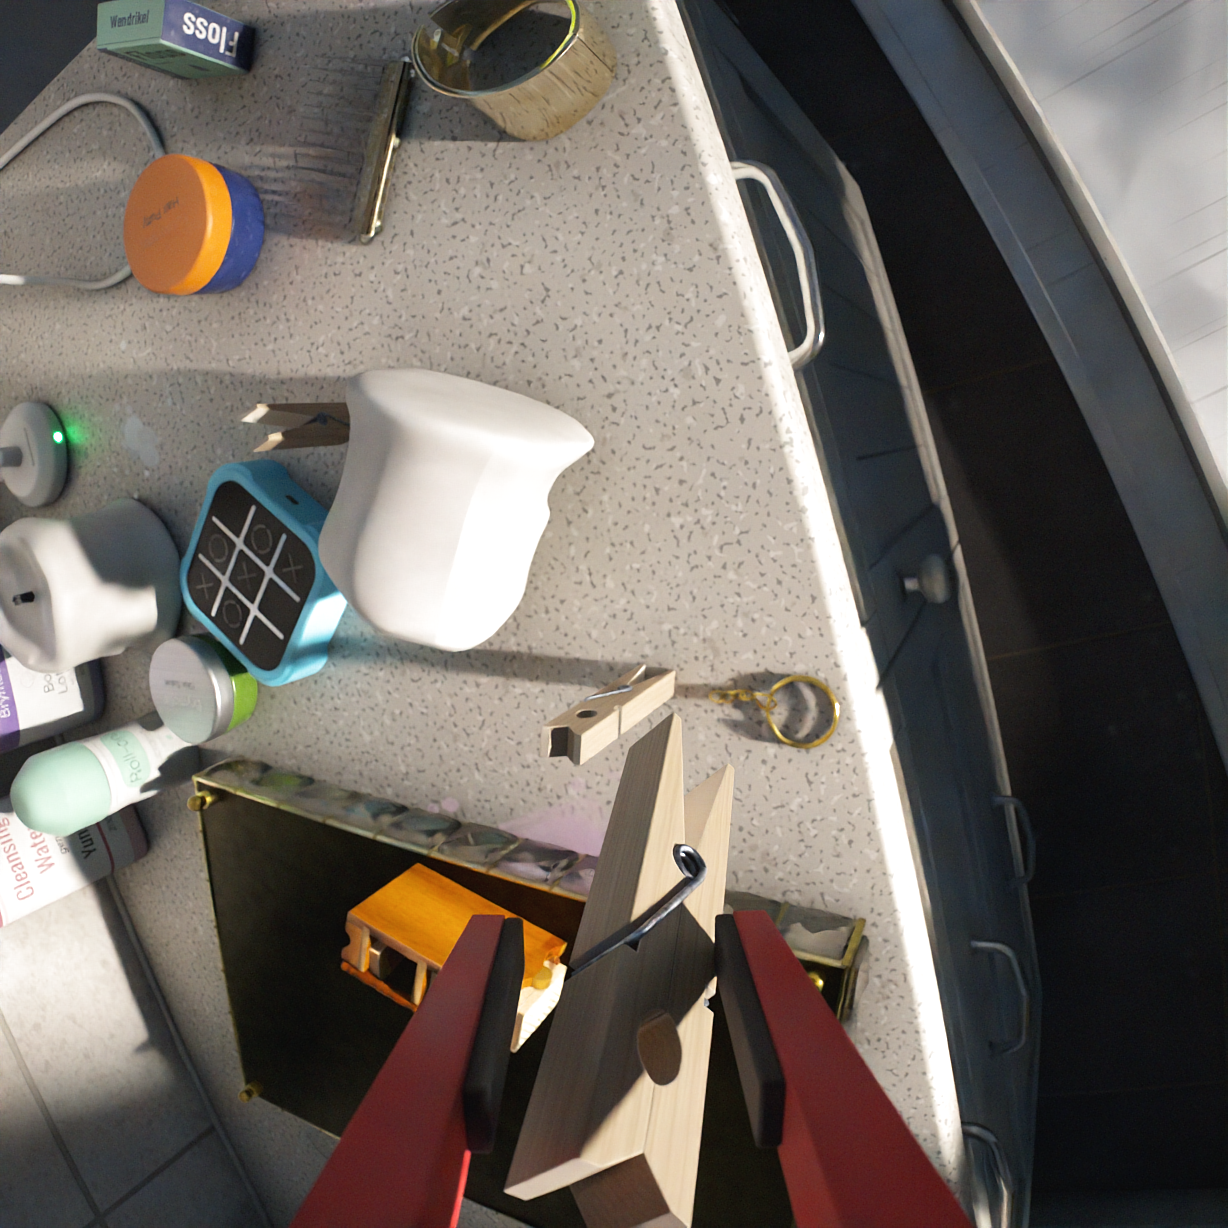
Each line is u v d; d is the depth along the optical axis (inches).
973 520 41.31
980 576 41.73
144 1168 18.85
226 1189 20.60
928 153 38.19
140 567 15.60
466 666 14.10
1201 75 10.85
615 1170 2.80
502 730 14.08
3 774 18.36
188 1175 19.80
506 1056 3.01
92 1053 18.59
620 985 3.25
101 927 19.66
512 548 11.37
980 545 41.42
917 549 26.23
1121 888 41.67
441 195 12.48
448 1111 2.32
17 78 21.28
